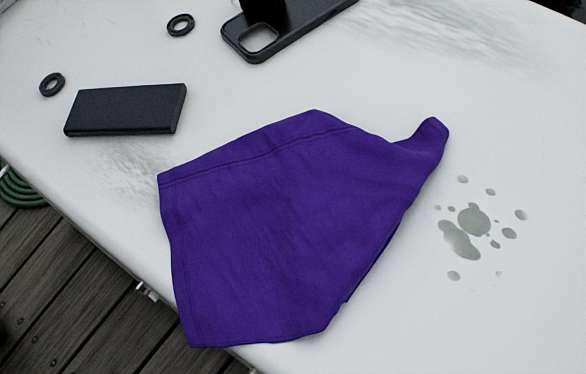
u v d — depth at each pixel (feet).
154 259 1.867
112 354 3.831
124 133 2.136
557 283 1.560
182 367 3.699
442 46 2.085
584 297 1.519
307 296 1.645
